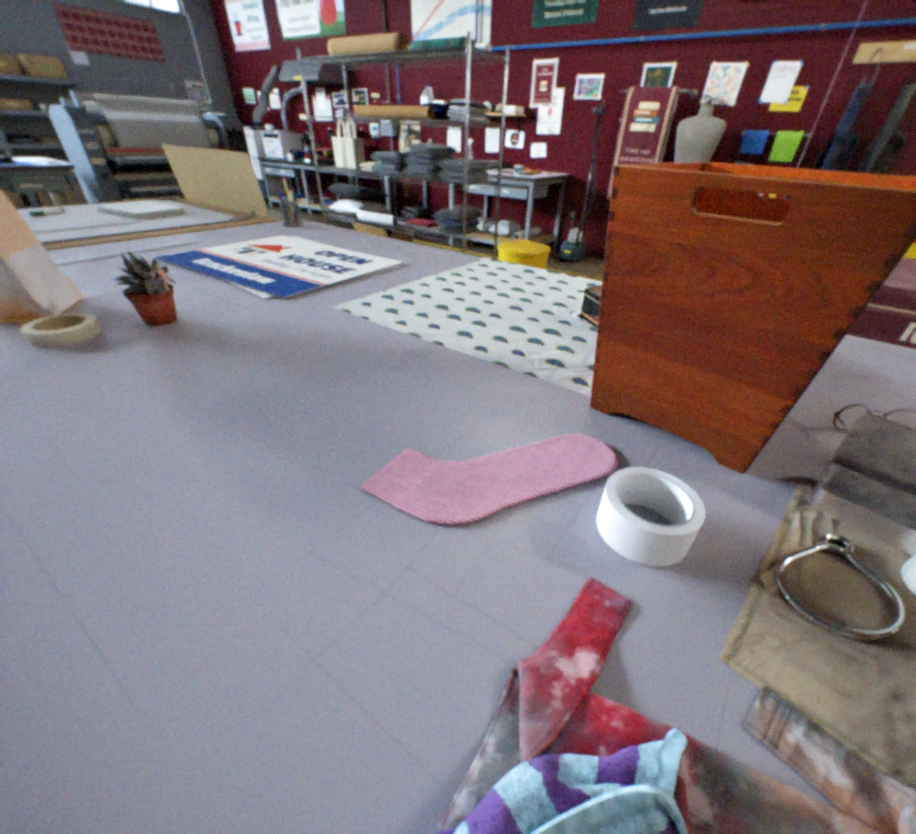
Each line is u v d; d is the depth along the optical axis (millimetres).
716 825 262
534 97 4946
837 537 457
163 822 258
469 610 380
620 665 345
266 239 1536
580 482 522
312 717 306
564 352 843
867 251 372
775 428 497
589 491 514
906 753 302
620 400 629
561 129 4937
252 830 256
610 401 642
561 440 592
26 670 325
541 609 383
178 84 7236
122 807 263
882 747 304
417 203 6593
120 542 426
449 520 461
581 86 4626
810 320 423
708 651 358
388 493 492
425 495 492
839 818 265
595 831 231
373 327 914
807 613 381
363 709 312
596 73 4496
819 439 626
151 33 6734
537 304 1078
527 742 285
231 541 432
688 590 406
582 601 388
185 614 367
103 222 1681
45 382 674
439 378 736
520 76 4934
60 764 279
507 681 327
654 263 501
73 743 288
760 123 3940
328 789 273
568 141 4952
